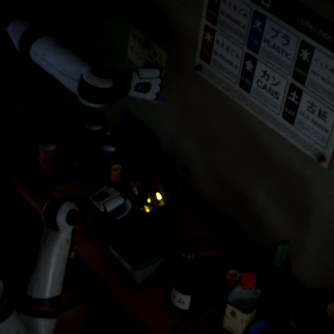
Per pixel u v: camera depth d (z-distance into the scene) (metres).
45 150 1.872
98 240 1.788
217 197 1.834
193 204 1.916
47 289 1.510
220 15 1.561
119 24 1.882
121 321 2.460
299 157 1.539
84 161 1.859
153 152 1.992
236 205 1.783
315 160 1.502
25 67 2.060
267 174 1.644
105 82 1.487
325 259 1.599
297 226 1.631
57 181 1.937
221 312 1.652
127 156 2.041
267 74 1.516
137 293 1.673
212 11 1.576
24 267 2.633
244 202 1.753
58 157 1.902
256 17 1.478
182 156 1.887
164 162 1.967
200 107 1.745
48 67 1.553
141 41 1.831
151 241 1.678
